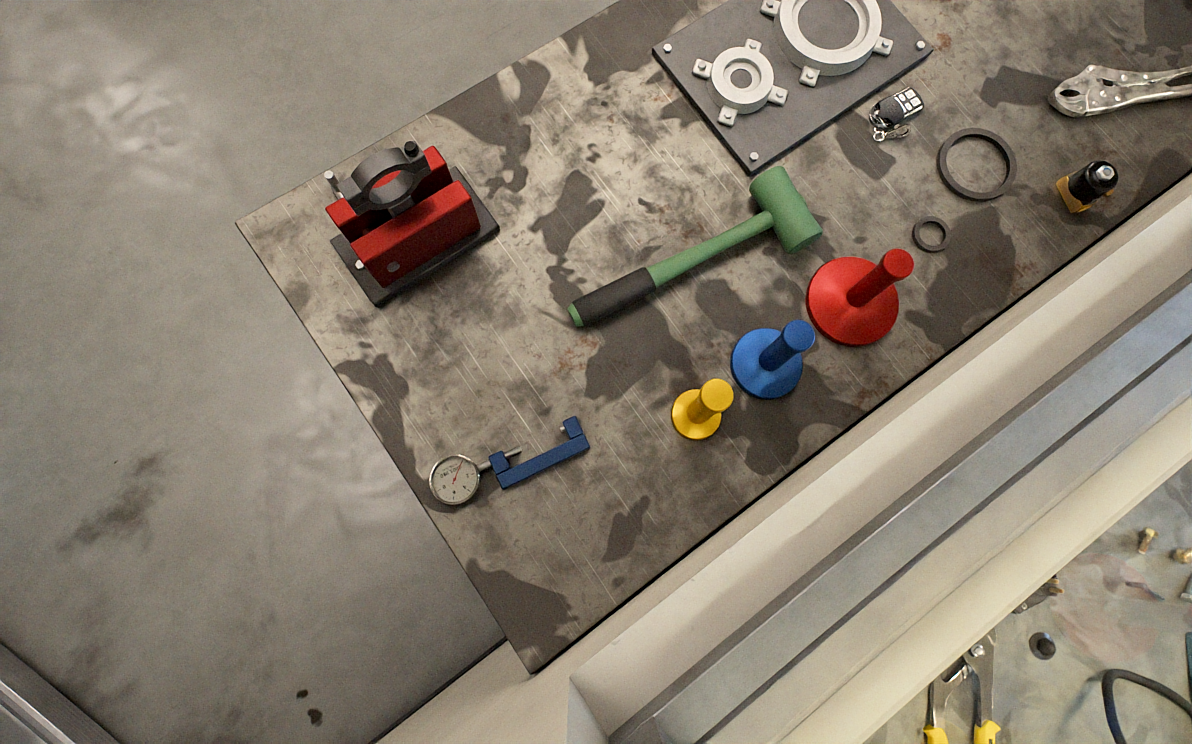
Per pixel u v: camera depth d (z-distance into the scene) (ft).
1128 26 3.437
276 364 5.771
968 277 3.096
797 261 3.066
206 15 6.441
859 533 2.279
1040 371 2.494
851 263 3.032
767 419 2.898
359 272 2.884
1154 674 2.766
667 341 2.948
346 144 6.245
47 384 5.634
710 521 2.790
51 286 5.808
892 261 2.585
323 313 2.886
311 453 5.628
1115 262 2.606
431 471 2.711
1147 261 2.615
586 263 3.005
